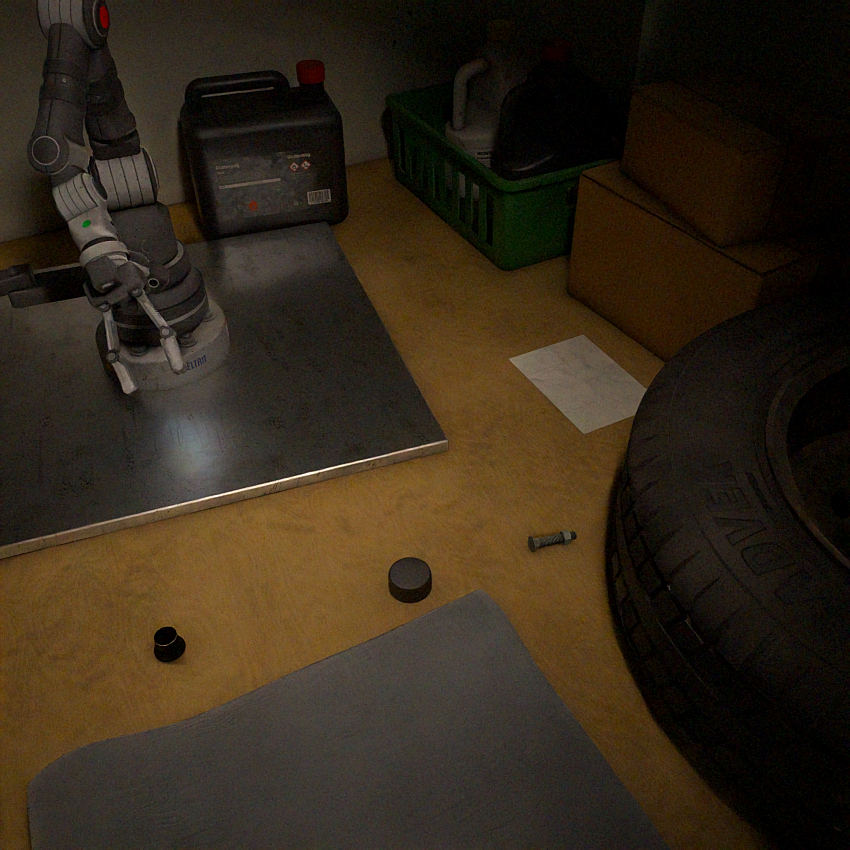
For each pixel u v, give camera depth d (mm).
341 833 650
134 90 1395
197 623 841
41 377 1118
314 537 927
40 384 1106
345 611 852
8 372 1127
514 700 731
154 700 777
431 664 759
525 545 916
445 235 1445
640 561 721
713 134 970
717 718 653
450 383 1133
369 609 853
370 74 1572
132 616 848
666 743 742
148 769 678
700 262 1041
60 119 815
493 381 1136
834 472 900
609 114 1466
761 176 960
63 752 738
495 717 720
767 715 600
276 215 1412
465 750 700
